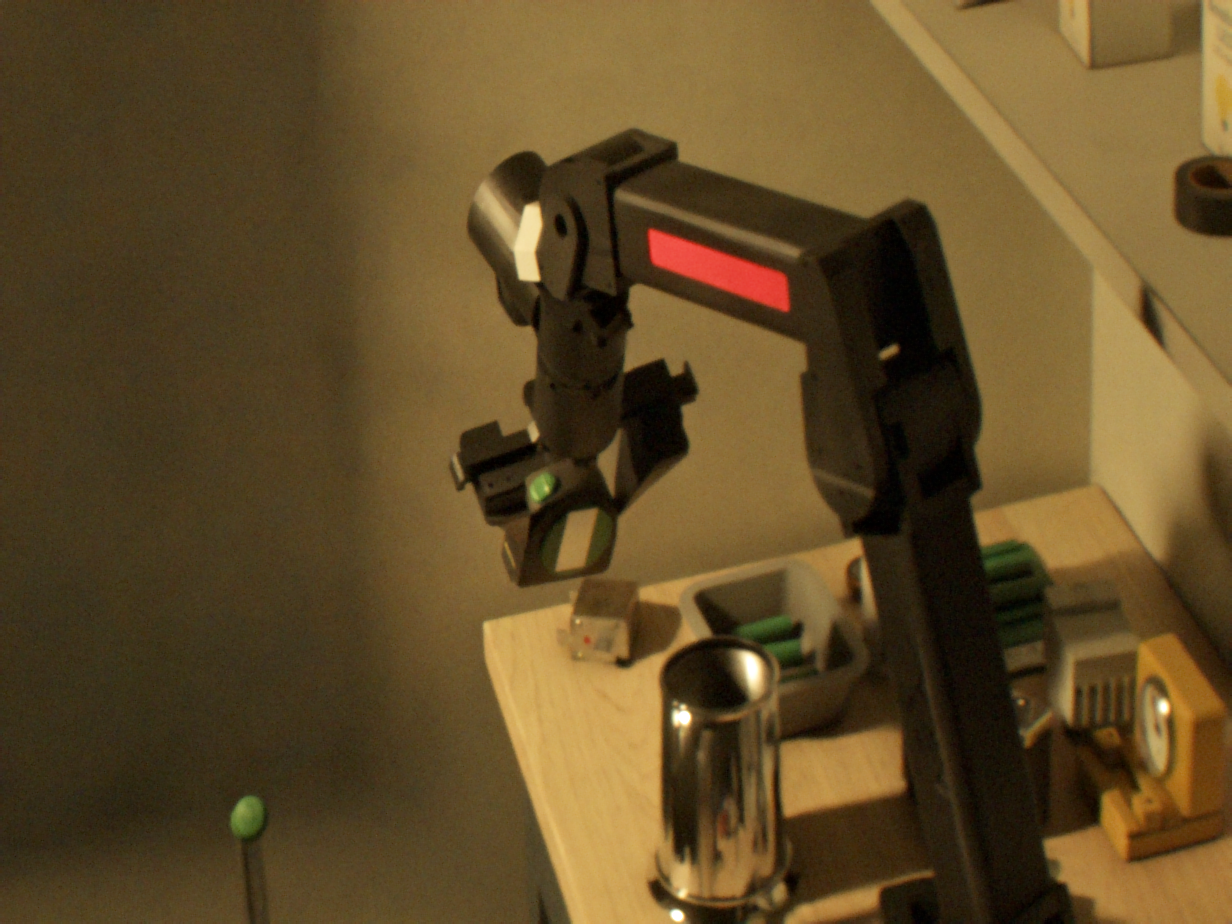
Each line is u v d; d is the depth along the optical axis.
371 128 2.015
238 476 2.091
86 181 2.010
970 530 1.465
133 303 2.042
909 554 1.451
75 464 2.077
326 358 2.068
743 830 1.757
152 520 2.096
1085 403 2.135
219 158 2.013
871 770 1.880
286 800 2.181
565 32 2.005
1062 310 2.108
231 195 2.022
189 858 2.190
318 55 1.995
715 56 2.020
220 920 2.210
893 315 1.480
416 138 2.021
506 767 2.189
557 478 1.851
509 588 2.140
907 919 1.712
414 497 2.109
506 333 2.074
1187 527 1.961
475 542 2.125
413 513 2.113
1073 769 1.838
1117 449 2.089
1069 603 1.886
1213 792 1.734
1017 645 1.962
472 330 2.071
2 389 2.054
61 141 1.999
